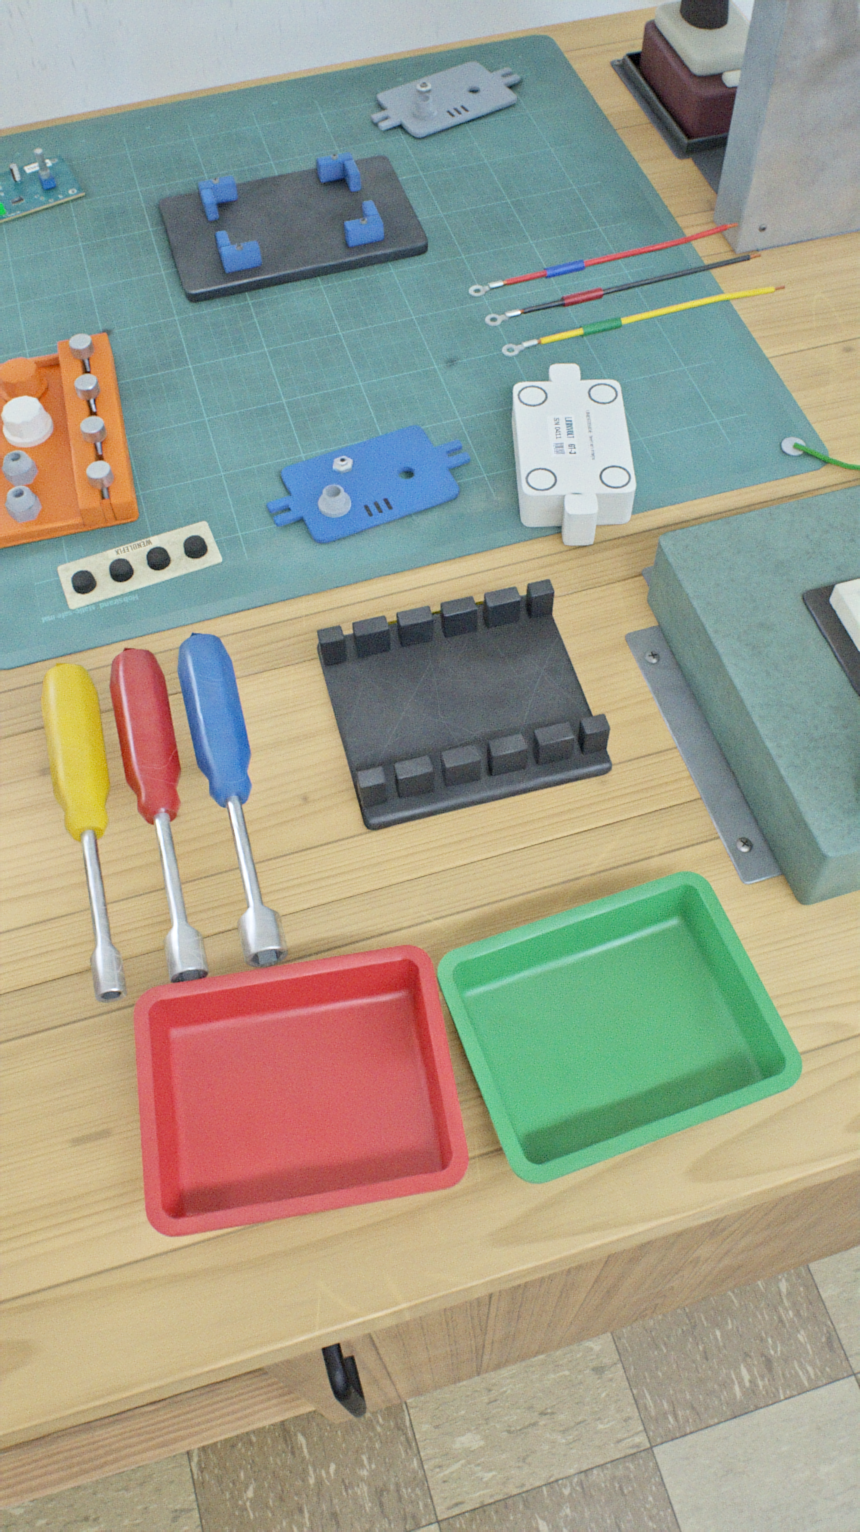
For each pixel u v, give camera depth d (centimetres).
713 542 65.3
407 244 85.2
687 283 84.0
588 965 58.8
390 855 62.4
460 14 103.6
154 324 83.0
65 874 62.2
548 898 61.0
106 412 76.1
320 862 62.3
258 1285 52.1
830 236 86.7
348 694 66.2
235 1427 118.7
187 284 83.5
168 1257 52.7
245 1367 52.6
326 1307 51.6
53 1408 49.7
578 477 71.4
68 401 76.6
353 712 65.6
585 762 63.8
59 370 80.3
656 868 61.7
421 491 73.9
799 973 58.7
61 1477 116.6
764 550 64.9
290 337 82.0
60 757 60.4
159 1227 50.3
